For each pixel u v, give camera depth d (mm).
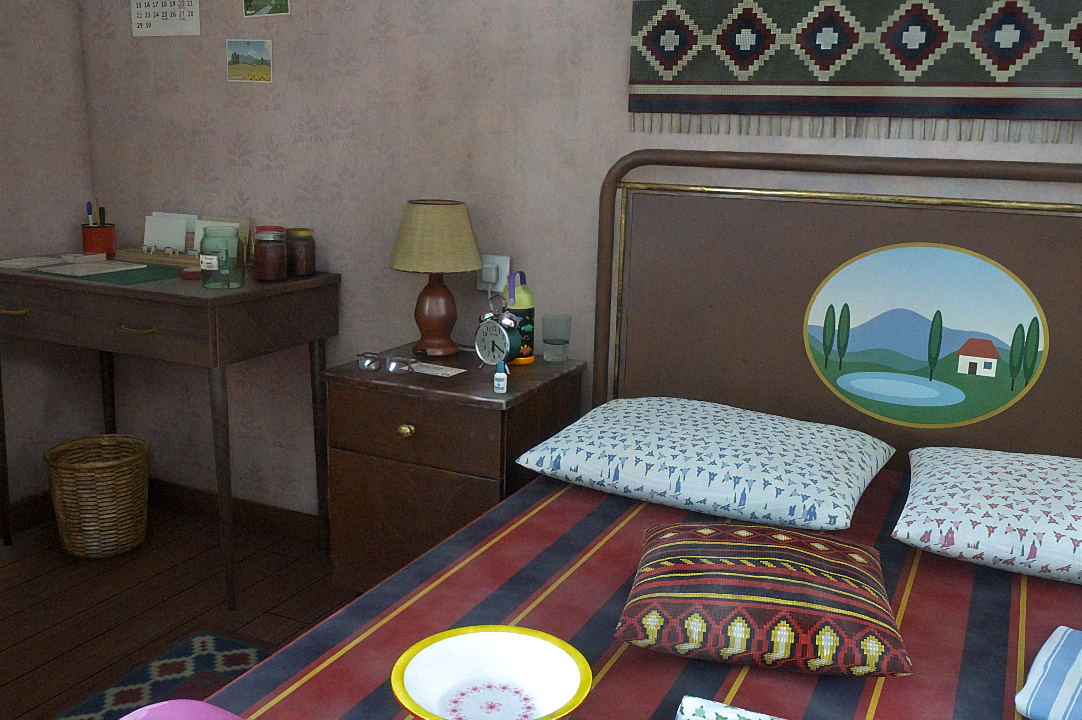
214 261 2235
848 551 1344
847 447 1759
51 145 2760
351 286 2563
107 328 2315
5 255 2675
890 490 1847
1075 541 1415
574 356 2327
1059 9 1775
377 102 2427
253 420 2795
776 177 2051
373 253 2515
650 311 2154
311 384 2594
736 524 1404
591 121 2200
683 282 2110
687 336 2129
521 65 2247
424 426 2046
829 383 2017
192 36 2632
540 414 2125
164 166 2759
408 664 1121
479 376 2117
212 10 2588
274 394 2744
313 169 2545
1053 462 1625
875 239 1928
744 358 2084
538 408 2113
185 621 2326
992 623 1349
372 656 1223
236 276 2457
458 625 1305
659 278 2131
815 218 1969
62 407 2893
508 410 1986
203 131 2676
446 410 2015
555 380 2140
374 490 2133
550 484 1827
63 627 2283
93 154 2866
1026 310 1837
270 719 1088
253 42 2550
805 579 1233
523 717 1095
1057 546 1418
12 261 2544
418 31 2342
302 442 2733
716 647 1177
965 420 1918
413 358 2264
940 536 1468
